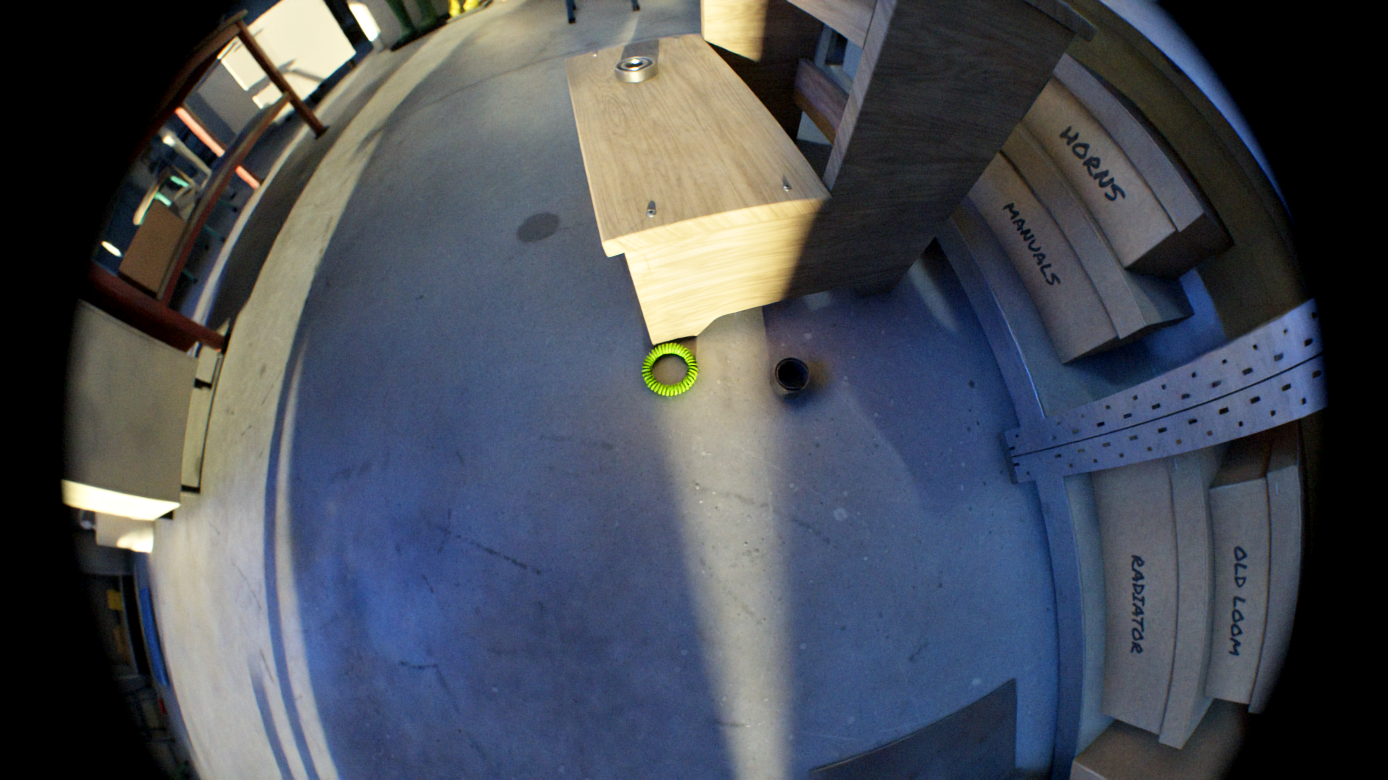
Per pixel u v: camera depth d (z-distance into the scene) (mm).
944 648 371
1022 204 339
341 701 350
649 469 433
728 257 326
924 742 336
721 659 380
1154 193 149
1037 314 379
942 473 423
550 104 626
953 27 111
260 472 441
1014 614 374
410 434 450
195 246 788
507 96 654
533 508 424
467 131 622
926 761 328
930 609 384
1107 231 235
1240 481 106
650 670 378
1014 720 329
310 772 296
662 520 419
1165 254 183
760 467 431
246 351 514
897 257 393
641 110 295
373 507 426
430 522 421
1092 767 191
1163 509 209
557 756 349
